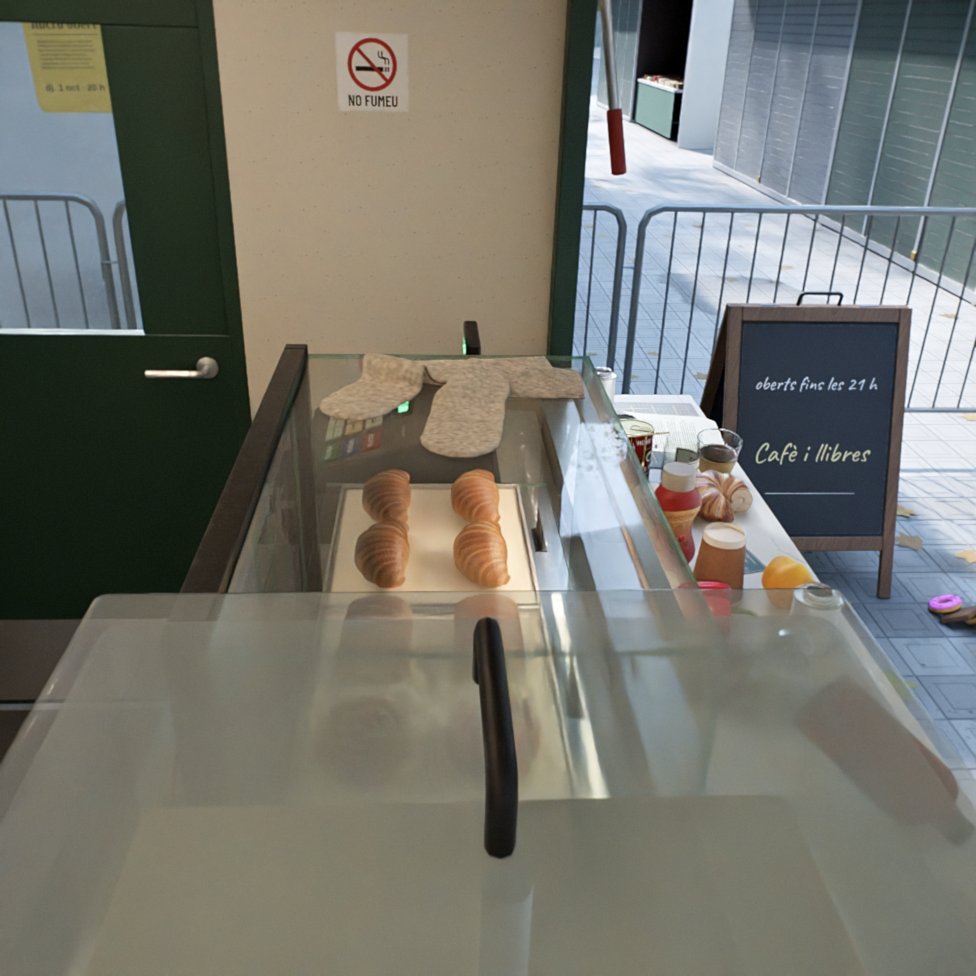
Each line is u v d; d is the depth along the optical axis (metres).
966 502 3.969
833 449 3.183
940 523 3.795
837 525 3.226
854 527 3.231
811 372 3.137
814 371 3.137
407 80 1.961
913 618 3.177
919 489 4.070
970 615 3.075
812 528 3.222
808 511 3.212
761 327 3.103
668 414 2.170
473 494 1.237
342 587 1.116
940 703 2.780
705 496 1.693
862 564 3.487
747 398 3.137
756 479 3.183
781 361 3.125
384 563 1.089
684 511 1.494
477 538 1.123
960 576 3.430
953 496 4.018
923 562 3.513
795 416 3.157
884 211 3.920
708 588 1.367
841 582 3.371
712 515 1.689
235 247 2.096
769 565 1.454
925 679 2.881
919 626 3.136
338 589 1.112
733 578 1.449
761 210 3.887
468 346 1.743
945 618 3.134
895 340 3.138
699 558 1.466
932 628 3.127
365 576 1.101
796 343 3.119
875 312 3.113
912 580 3.396
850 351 3.134
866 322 3.123
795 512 3.210
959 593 3.326
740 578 1.458
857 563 3.493
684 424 2.117
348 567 1.157
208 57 1.920
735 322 3.090
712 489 1.705
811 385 3.144
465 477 1.277
